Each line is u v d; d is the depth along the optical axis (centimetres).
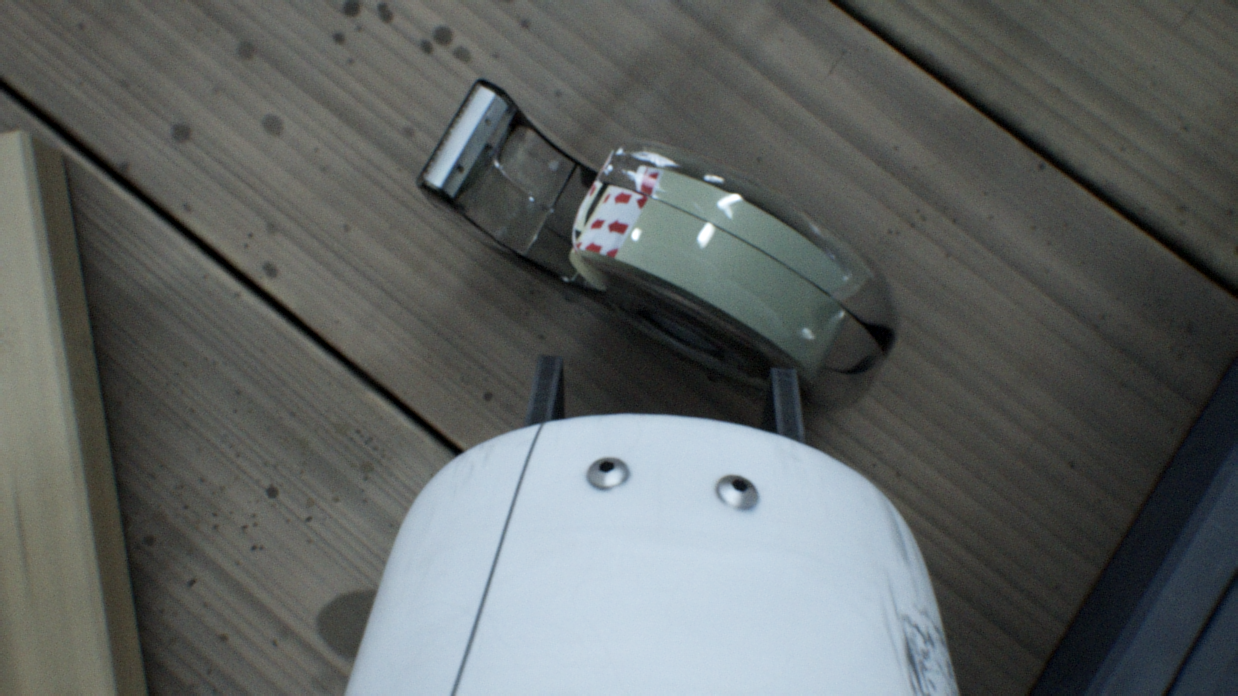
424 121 22.5
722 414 21.7
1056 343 22.0
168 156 22.3
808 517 10.5
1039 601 21.2
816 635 9.3
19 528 19.7
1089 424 21.7
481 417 21.6
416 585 10.5
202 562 21.2
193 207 22.2
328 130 22.5
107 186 22.2
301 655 21.0
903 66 22.8
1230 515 16.5
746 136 22.5
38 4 22.8
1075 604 21.2
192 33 22.7
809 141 22.5
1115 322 22.0
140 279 22.0
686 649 8.9
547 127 22.5
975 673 21.0
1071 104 22.6
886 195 22.4
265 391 21.7
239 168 22.3
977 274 22.1
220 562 21.2
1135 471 21.6
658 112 22.6
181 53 22.7
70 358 20.5
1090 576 21.3
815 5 22.9
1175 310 22.1
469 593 9.9
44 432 20.0
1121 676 16.2
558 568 9.8
